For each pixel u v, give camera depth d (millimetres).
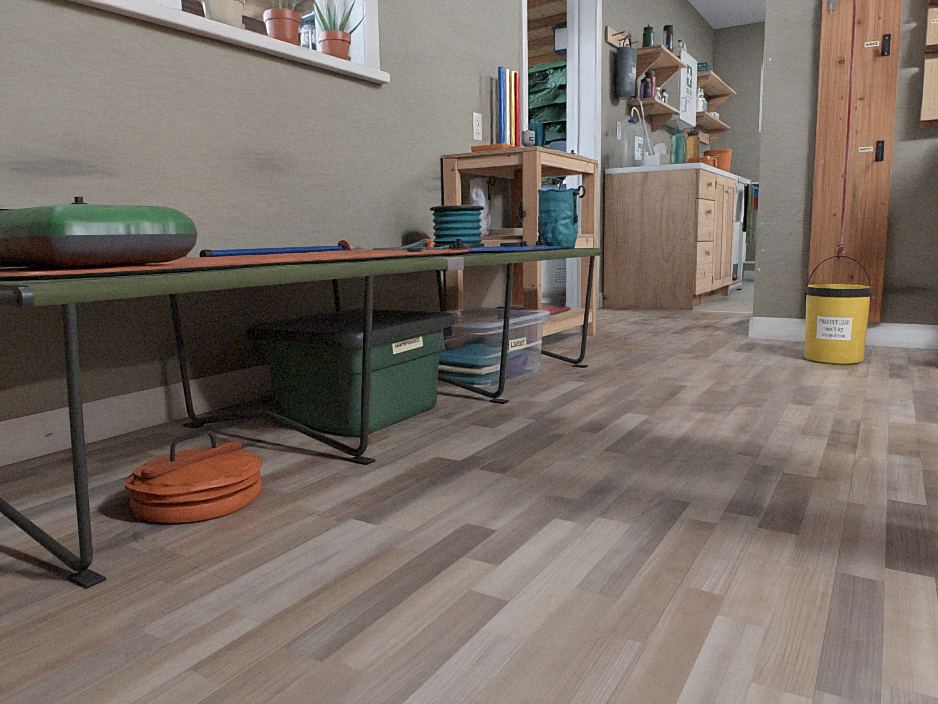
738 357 2553
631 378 2218
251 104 1949
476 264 1674
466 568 965
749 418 1712
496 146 2666
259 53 1958
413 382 1771
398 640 793
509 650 769
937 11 2417
